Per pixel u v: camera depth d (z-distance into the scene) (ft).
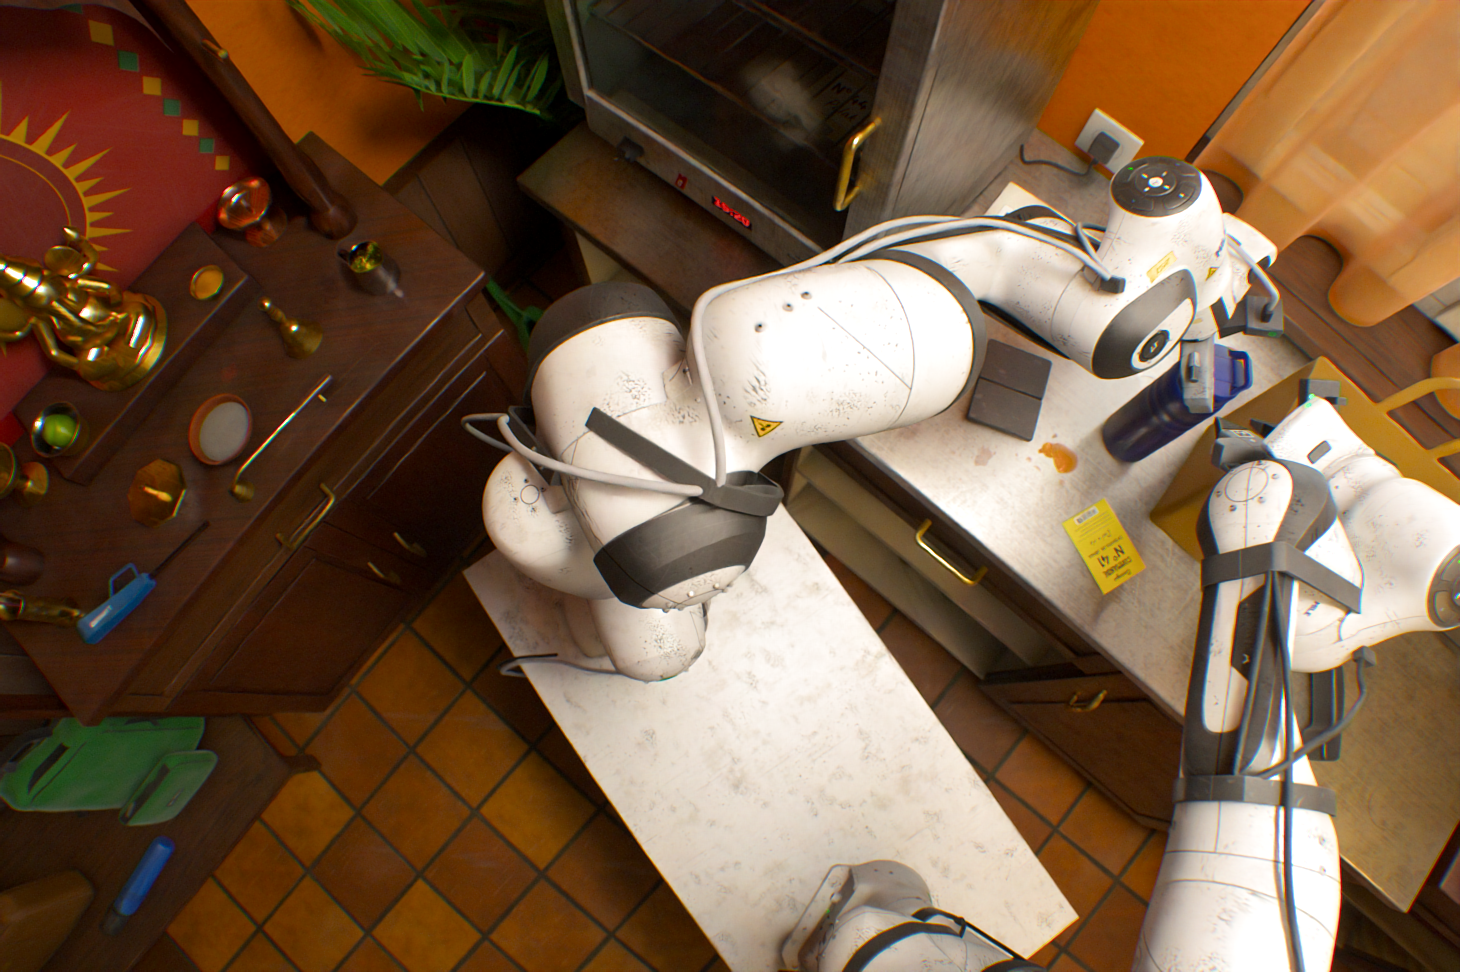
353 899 5.513
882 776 3.662
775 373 1.431
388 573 4.988
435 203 5.070
